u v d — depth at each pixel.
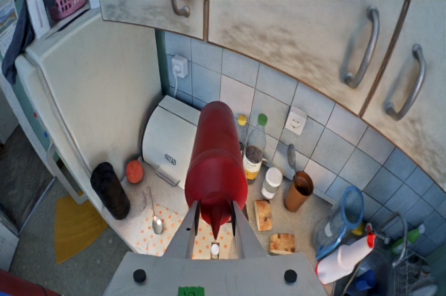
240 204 0.218
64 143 0.473
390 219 0.564
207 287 0.067
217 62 0.712
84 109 0.519
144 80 0.770
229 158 0.208
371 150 0.542
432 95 0.147
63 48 0.372
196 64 0.769
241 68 0.675
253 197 0.801
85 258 1.287
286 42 0.269
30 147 1.846
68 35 0.374
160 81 0.962
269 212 0.723
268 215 0.717
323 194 0.791
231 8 0.281
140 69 0.722
